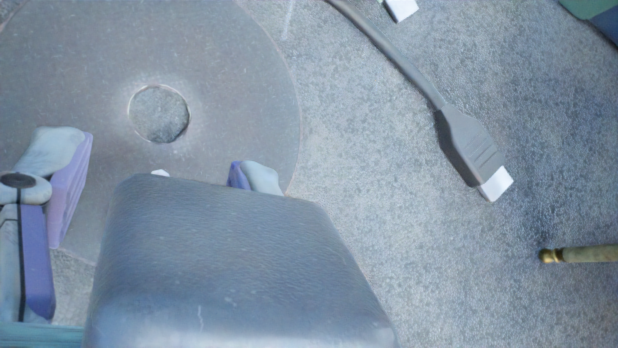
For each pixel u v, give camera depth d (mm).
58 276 190
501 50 289
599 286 287
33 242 96
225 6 229
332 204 235
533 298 269
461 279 255
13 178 112
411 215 250
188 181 58
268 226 52
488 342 254
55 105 197
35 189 111
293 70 239
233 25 229
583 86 308
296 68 240
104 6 210
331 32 250
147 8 216
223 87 223
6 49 194
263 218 54
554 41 305
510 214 273
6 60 194
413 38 268
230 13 230
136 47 212
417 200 253
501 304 261
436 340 244
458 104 272
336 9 253
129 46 211
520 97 289
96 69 205
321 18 249
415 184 254
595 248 246
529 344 263
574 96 304
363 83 252
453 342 247
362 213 240
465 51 279
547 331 269
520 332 262
